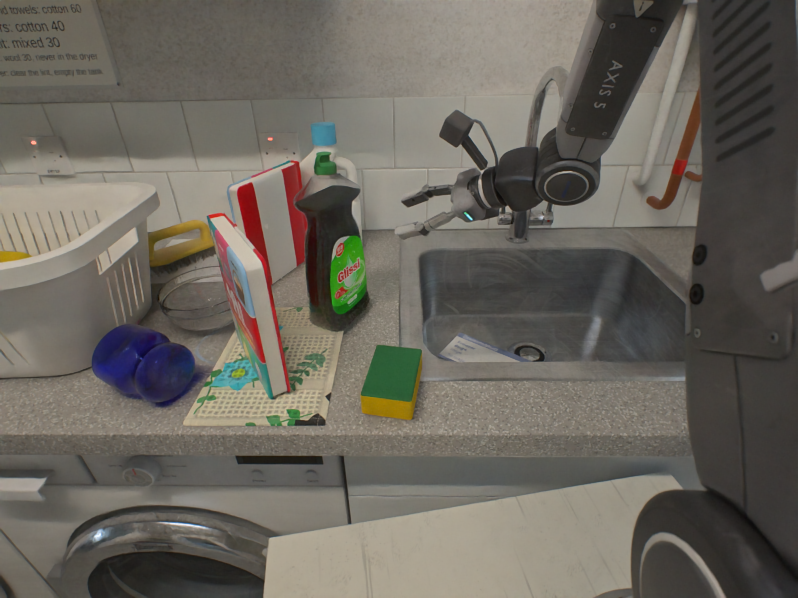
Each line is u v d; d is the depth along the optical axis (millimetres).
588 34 296
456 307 997
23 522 705
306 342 655
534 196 425
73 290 540
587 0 795
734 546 130
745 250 138
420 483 616
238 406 543
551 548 496
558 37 826
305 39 835
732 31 152
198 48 846
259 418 526
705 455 156
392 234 1008
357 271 674
